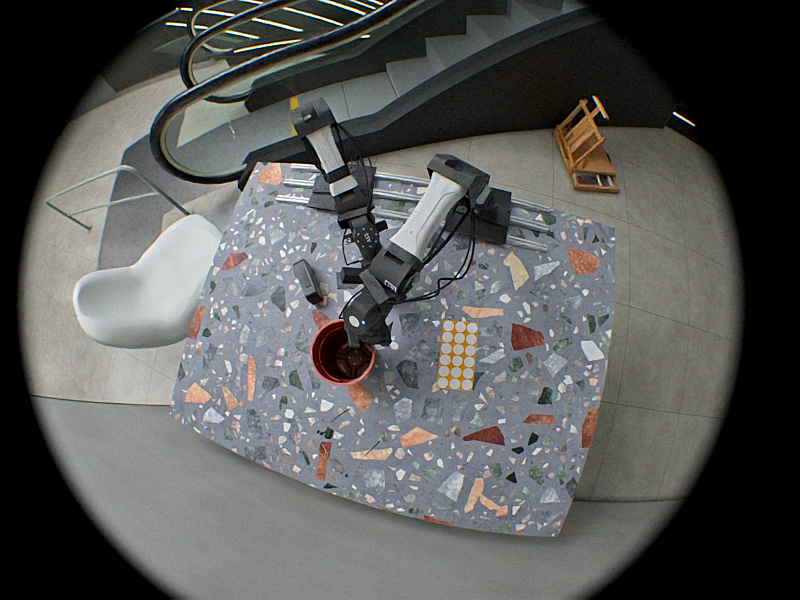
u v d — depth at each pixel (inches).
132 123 115.90
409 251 23.46
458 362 35.85
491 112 72.23
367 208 29.32
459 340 36.45
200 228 58.48
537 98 67.22
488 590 21.50
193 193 90.66
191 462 34.58
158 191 72.89
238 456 44.07
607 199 71.49
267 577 18.20
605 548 28.96
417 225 23.25
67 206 111.06
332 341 35.74
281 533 26.40
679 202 67.77
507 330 36.07
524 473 31.53
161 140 59.15
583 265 36.52
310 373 37.97
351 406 36.36
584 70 55.89
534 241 38.23
